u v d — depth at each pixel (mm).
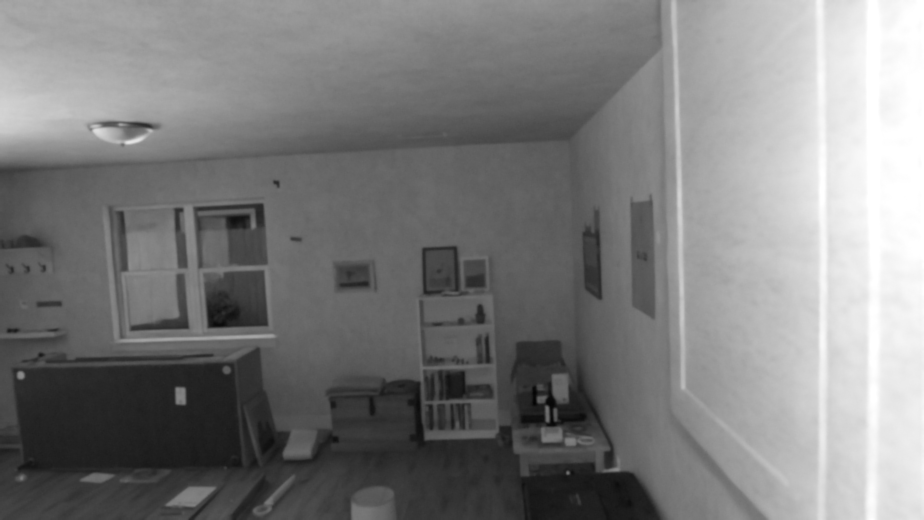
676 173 1076
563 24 1877
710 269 944
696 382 1034
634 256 2787
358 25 1793
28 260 5178
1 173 5150
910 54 468
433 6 1663
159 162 5055
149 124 3245
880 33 503
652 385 2563
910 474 488
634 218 2760
